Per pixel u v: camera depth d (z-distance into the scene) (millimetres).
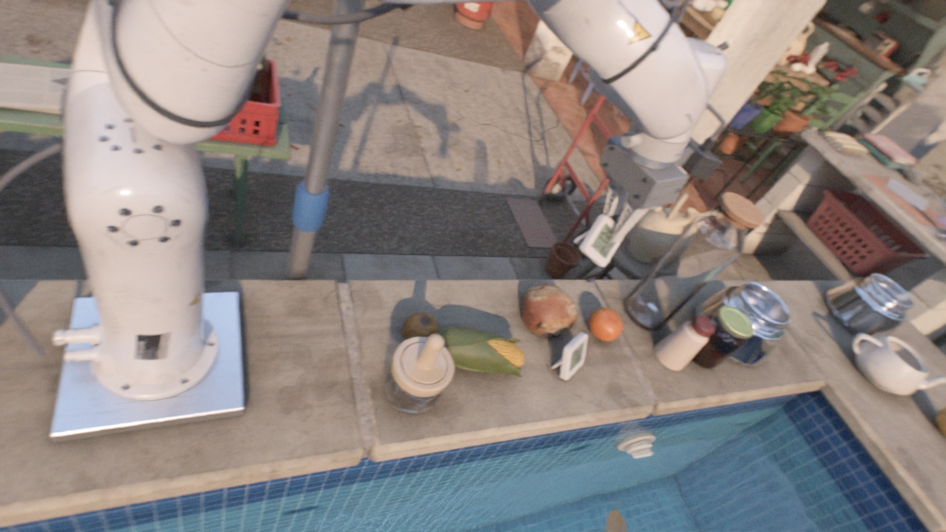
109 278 453
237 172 1681
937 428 1113
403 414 690
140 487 535
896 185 2602
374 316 782
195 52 340
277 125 1732
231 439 593
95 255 432
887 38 5162
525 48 4339
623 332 963
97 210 386
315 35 3186
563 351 802
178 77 348
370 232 2187
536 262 2451
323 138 595
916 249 2702
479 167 2838
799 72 3933
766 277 3146
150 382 574
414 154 2698
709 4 4265
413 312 815
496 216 2586
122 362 547
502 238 2482
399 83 3157
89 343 592
